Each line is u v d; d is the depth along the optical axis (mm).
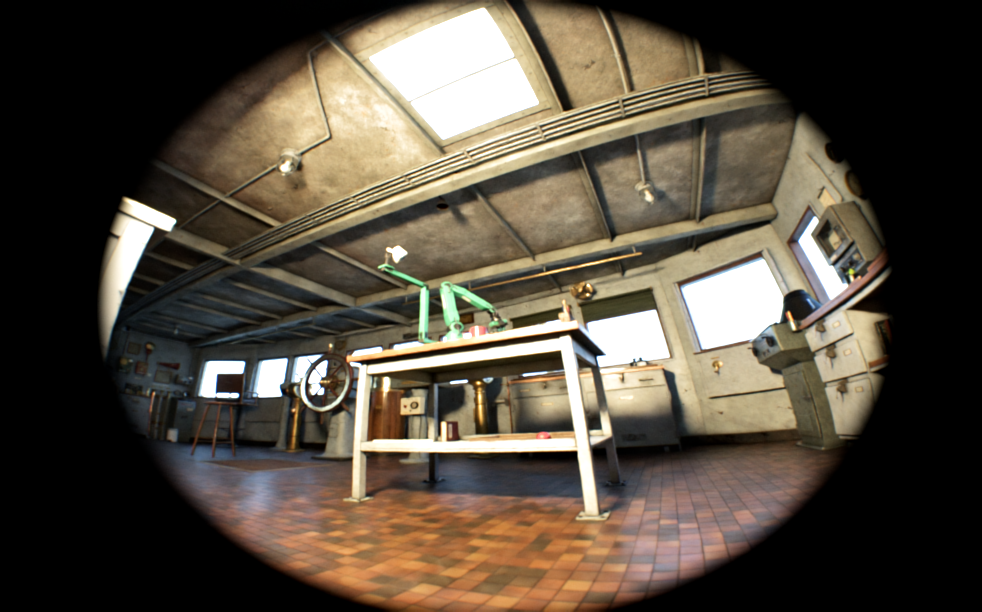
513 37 1341
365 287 4048
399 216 2708
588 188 2468
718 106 1594
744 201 2653
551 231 3043
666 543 747
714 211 2800
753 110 1725
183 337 5782
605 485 1564
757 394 2654
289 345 6148
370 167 2151
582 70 1534
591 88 1643
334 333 5714
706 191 2528
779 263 2718
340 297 4113
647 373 2988
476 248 3274
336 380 3552
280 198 2369
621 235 3142
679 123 1872
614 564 659
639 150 2066
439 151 1988
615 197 2594
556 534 915
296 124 1747
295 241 2734
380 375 1832
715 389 2888
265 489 1616
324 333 5894
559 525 1002
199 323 5037
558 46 1399
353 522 1085
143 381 5068
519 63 1484
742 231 3032
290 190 2295
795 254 2532
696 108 1619
